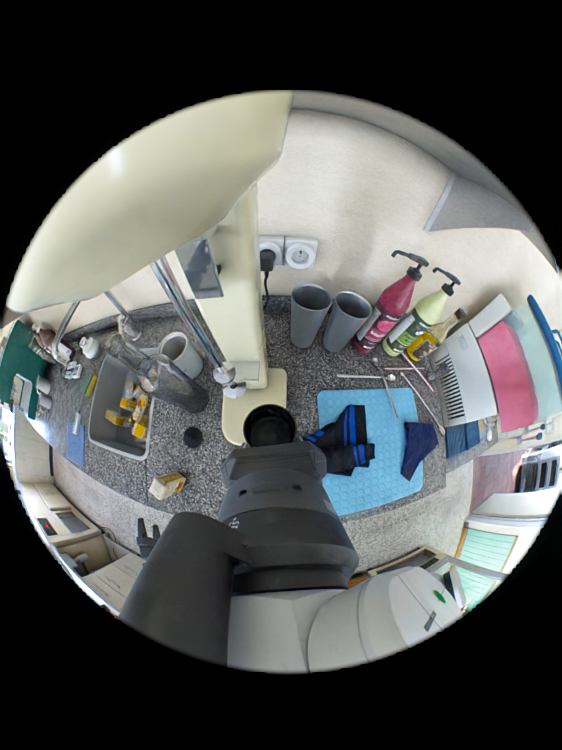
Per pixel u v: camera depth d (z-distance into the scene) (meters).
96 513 0.688
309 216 0.251
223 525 0.053
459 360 0.455
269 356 0.473
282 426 0.300
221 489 0.344
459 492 1.078
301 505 0.077
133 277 0.320
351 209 0.222
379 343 0.521
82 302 0.300
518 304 0.228
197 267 0.084
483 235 0.126
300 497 0.084
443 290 0.252
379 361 0.496
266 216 0.250
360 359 0.492
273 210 0.237
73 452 0.276
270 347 0.483
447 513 0.996
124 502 0.865
